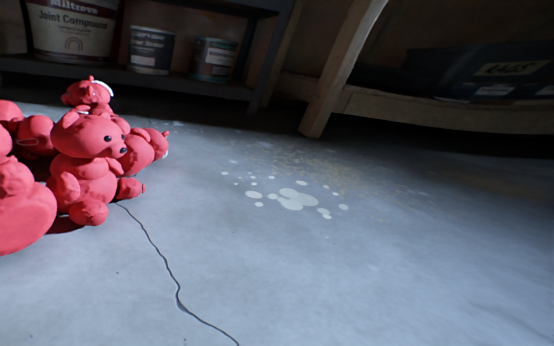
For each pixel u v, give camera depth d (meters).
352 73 1.086
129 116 0.895
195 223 0.405
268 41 1.420
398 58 1.545
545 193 0.784
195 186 0.513
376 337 0.273
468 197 0.680
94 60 1.102
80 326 0.237
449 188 0.722
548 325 0.346
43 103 0.889
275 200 0.510
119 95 1.183
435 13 1.459
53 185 0.359
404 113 0.991
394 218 0.515
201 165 0.610
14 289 0.260
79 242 0.334
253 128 1.000
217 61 1.137
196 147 0.716
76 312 0.249
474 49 1.156
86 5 0.973
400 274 0.366
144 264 0.317
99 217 0.344
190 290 0.293
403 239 0.450
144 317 0.255
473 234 0.504
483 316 0.330
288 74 1.289
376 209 0.539
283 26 1.019
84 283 0.280
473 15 1.506
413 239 0.455
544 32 1.616
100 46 1.087
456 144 1.351
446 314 0.319
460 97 1.154
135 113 0.942
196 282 0.304
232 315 0.271
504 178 0.882
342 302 0.307
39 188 0.290
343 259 0.379
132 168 0.461
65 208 0.365
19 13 1.238
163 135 0.567
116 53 1.371
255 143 0.829
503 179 0.870
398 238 0.451
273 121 1.166
